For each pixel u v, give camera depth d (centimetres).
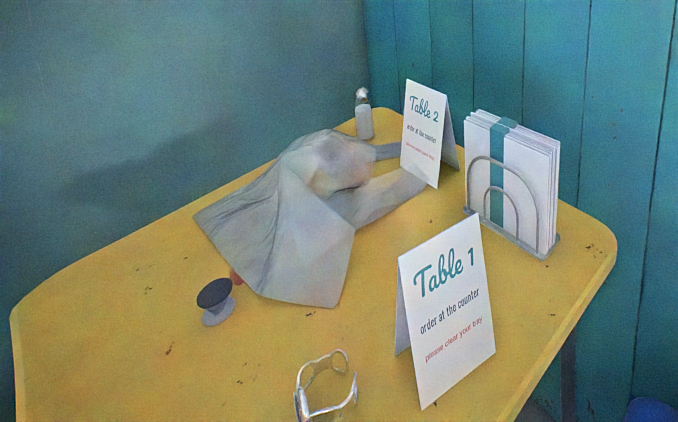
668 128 80.4
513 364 47.7
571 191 98.3
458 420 43.4
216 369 49.9
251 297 57.5
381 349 50.1
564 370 69.7
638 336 95.8
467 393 45.5
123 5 90.3
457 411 44.1
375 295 56.4
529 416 121.7
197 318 55.7
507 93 104.0
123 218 97.0
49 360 55.1
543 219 58.6
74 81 87.7
